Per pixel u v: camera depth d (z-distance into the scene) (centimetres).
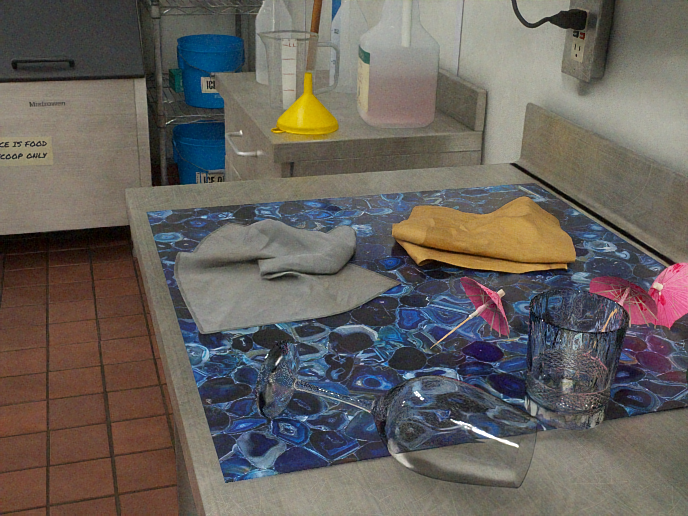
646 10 121.4
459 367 86.9
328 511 66.7
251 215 124.5
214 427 76.2
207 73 315.4
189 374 84.5
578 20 129.9
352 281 104.6
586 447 75.4
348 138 164.3
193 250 112.2
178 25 374.4
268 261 104.9
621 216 126.0
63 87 292.7
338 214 125.9
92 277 312.2
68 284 305.7
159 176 368.0
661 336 94.2
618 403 81.7
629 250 116.5
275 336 91.7
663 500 69.1
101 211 313.0
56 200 306.7
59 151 300.5
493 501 68.4
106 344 267.4
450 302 100.4
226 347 89.2
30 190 302.7
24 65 286.8
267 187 136.6
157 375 252.2
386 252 113.5
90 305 291.3
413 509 67.2
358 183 139.8
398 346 90.5
